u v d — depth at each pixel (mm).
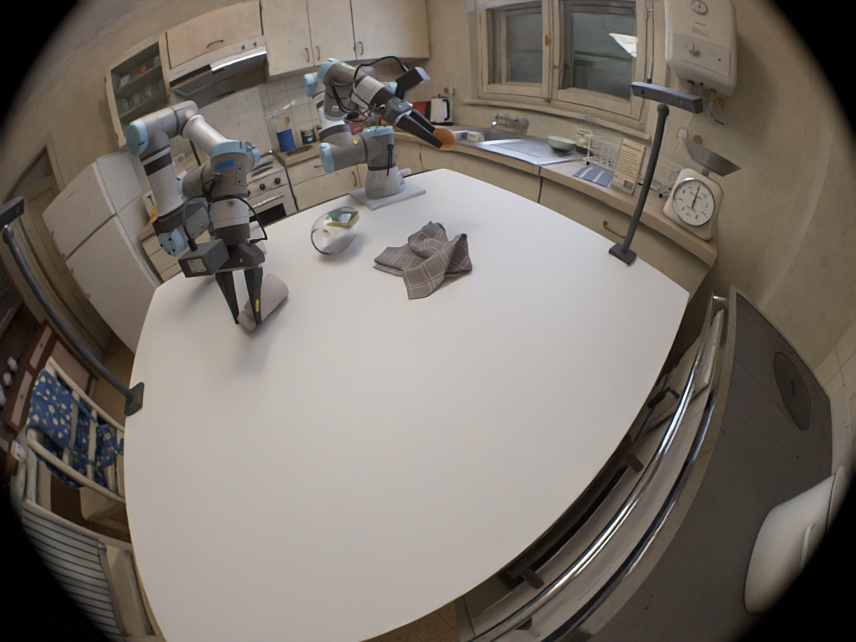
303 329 406
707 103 407
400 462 257
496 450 259
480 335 379
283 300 461
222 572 131
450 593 148
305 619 113
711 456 153
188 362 357
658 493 205
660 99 254
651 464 204
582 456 237
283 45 942
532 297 428
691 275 498
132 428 241
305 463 253
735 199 500
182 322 435
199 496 198
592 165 859
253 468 241
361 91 391
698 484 136
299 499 221
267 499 215
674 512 128
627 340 344
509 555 173
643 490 183
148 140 239
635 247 641
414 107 1676
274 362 360
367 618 125
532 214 653
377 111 424
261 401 311
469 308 419
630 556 124
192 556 131
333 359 362
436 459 258
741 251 552
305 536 190
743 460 124
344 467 252
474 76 1373
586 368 321
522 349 355
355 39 1147
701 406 261
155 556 103
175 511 170
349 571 165
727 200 539
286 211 1424
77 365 842
